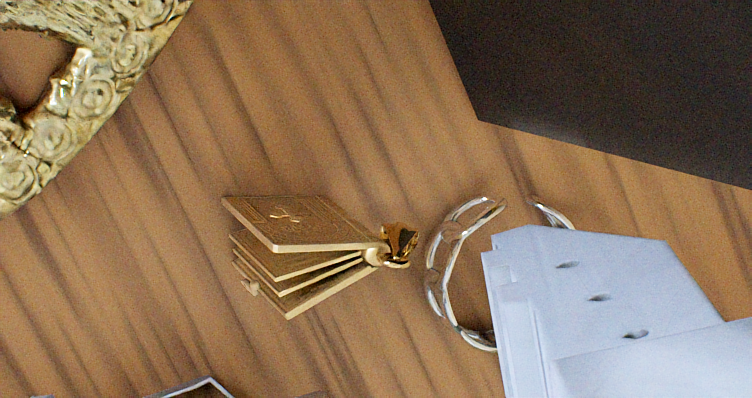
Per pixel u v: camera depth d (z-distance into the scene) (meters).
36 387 0.220
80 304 0.219
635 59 0.195
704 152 0.195
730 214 0.250
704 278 0.251
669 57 0.190
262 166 0.223
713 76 0.186
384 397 0.238
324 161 0.225
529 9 0.206
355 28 0.222
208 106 0.218
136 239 0.219
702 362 0.130
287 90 0.221
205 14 0.214
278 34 0.219
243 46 0.217
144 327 0.223
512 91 0.219
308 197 0.225
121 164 0.216
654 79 0.195
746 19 0.177
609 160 0.240
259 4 0.217
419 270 0.234
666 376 0.129
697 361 0.130
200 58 0.216
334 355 0.233
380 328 0.235
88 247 0.217
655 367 0.131
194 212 0.221
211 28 0.215
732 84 0.184
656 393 0.127
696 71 0.188
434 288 0.231
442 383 0.240
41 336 0.218
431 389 0.240
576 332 0.162
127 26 0.207
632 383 0.129
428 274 0.232
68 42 0.207
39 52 0.208
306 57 0.221
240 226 0.224
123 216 0.218
